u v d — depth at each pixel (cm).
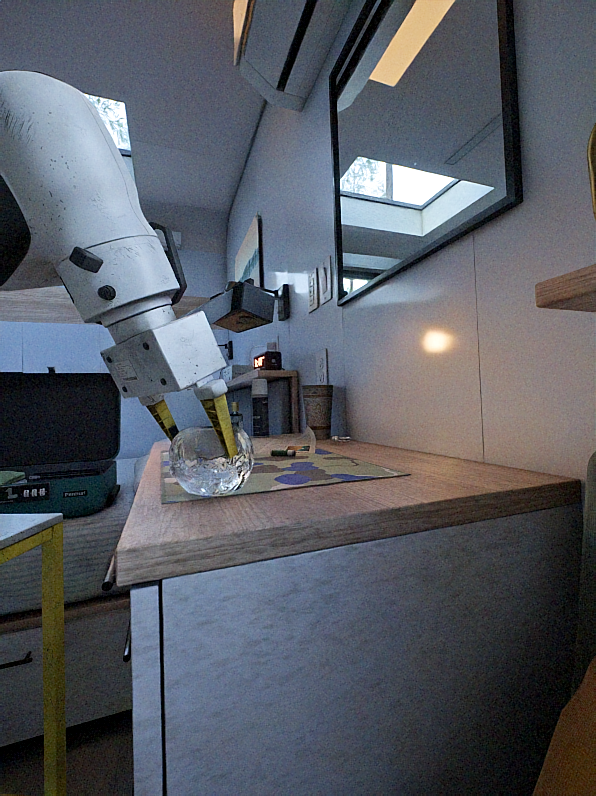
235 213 216.5
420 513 31.3
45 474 118.4
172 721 24.0
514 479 39.1
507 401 46.5
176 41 124.1
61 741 69.7
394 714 29.7
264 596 26.4
